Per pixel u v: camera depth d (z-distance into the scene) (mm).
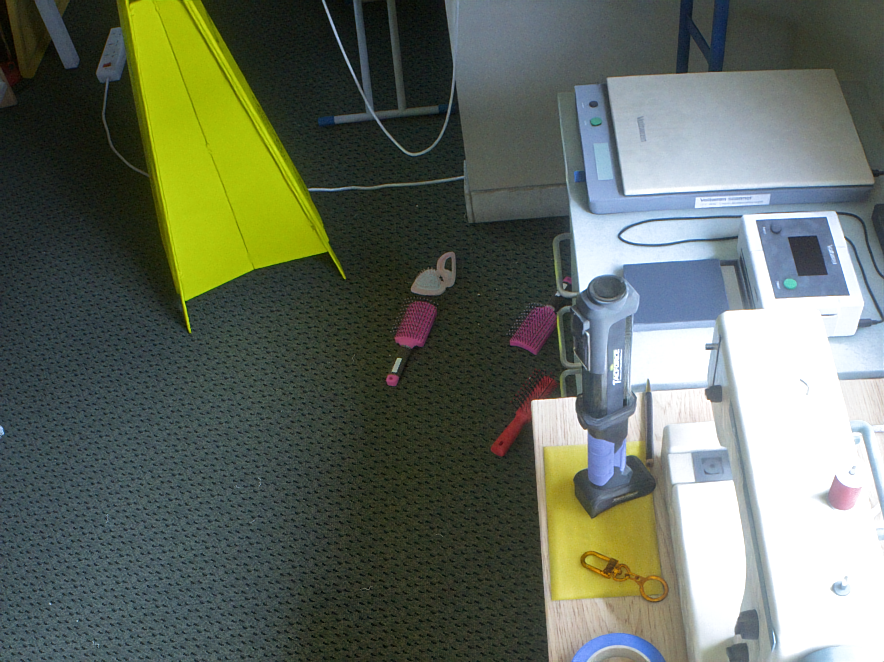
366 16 2903
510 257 2424
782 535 881
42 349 2382
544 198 2421
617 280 929
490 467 2164
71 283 2473
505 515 2112
